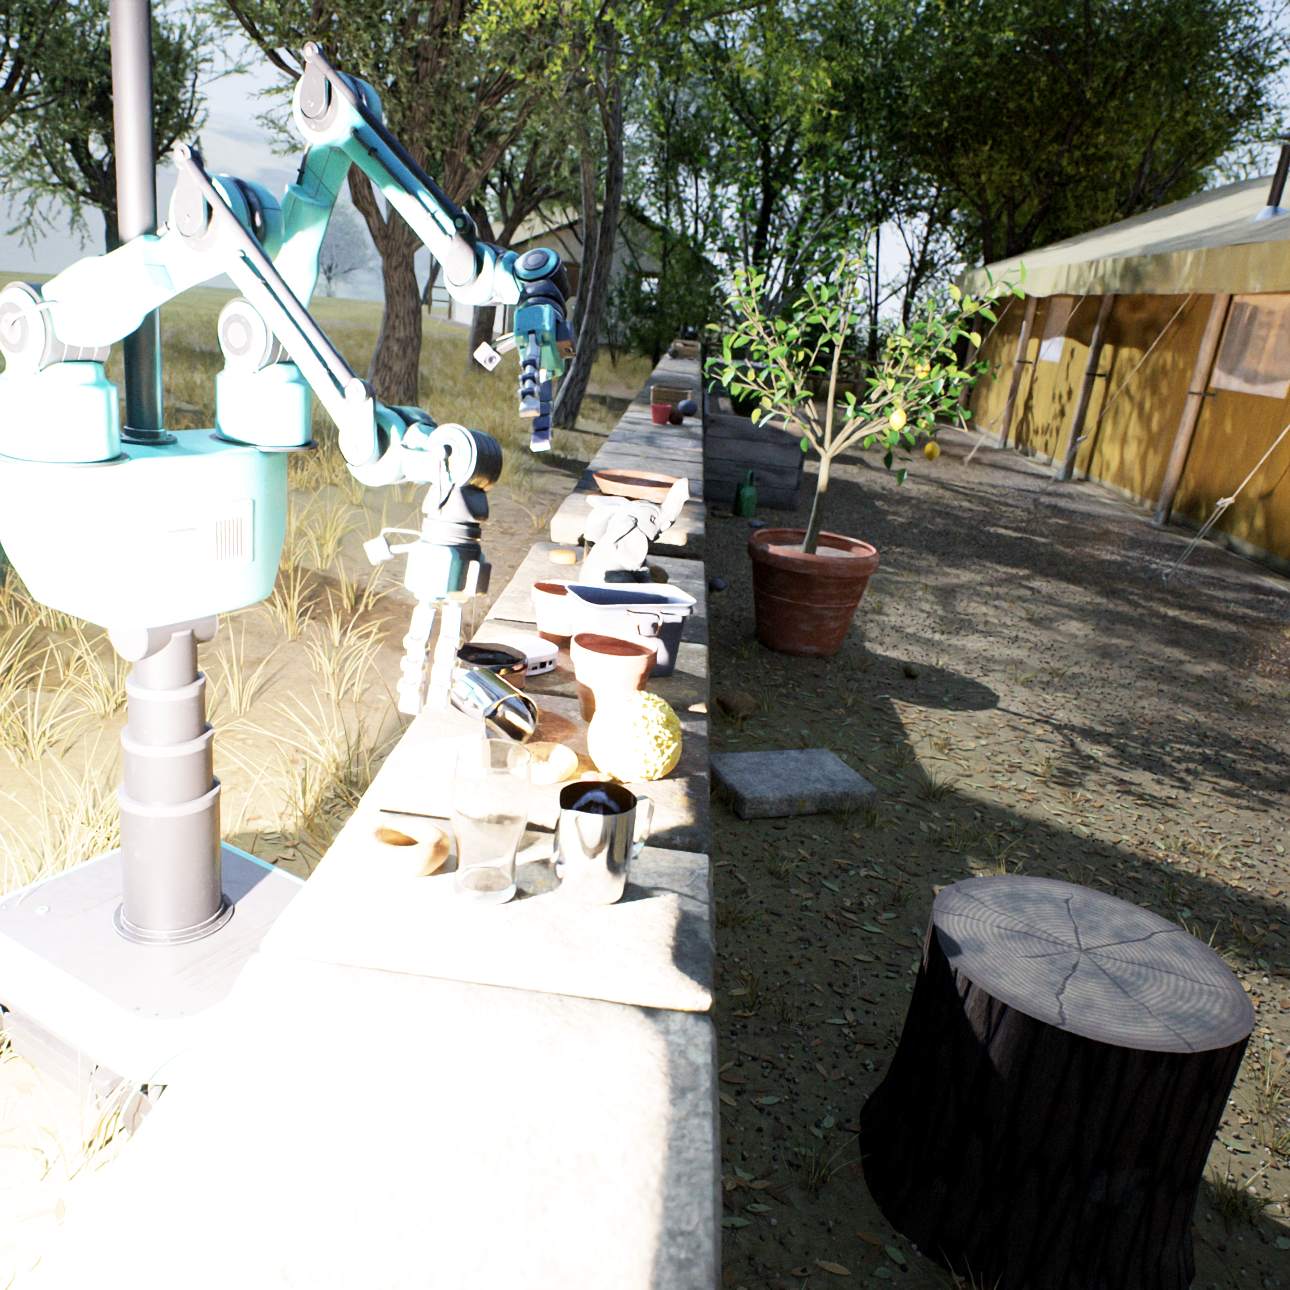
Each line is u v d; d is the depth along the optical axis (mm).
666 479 3671
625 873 1171
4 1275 1478
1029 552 7273
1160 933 1775
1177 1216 1613
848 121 19021
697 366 11370
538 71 8743
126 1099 1686
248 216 1203
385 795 1363
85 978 1713
